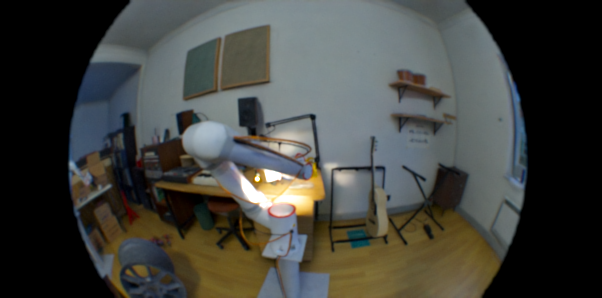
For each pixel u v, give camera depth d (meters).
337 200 1.723
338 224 1.694
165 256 0.650
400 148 1.518
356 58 1.320
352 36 1.247
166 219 1.440
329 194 1.710
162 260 0.572
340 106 1.471
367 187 1.660
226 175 0.495
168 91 1.521
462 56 0.726
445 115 1.317
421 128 1.429
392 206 1.703
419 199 1.656
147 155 1.176
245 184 0.570
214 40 1.275
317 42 1.307
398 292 0.638
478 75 0.563
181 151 1.516
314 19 1.220
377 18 1.116
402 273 0.810
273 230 0.586
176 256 0.983
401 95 1.319
